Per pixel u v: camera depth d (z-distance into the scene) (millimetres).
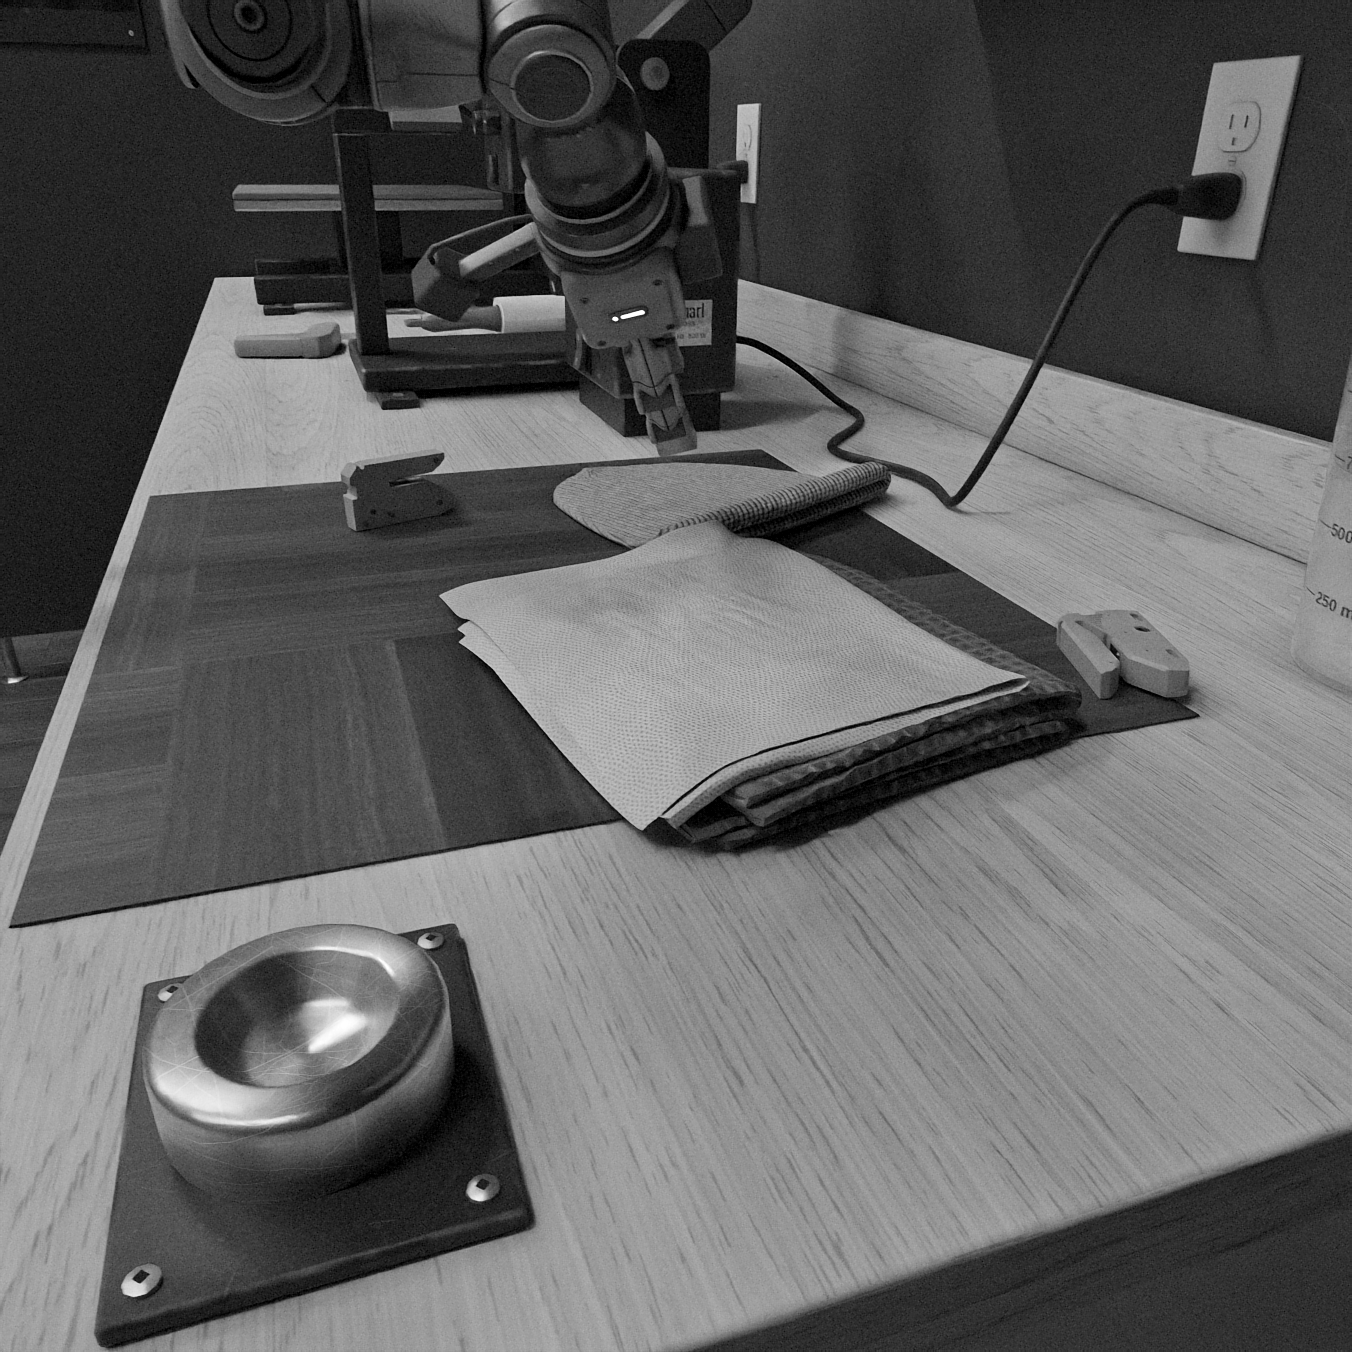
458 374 1070
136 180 2007
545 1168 264
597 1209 254
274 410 1022
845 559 658
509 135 1412
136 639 541
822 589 529
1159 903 360
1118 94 801
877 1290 239
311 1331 227
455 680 503
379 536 688
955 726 423
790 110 1298
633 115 441
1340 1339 362
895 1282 240
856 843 389
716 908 355
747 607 519
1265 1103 284
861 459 856
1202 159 730
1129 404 782
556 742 438
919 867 377
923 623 512
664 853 383
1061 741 452
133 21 1898
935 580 627
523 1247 245
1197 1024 310
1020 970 330
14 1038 301
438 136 2136
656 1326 229
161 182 2020
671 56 1064
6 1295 233
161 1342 225
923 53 1026
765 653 471
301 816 399
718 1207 255
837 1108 281
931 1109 281
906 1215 253
